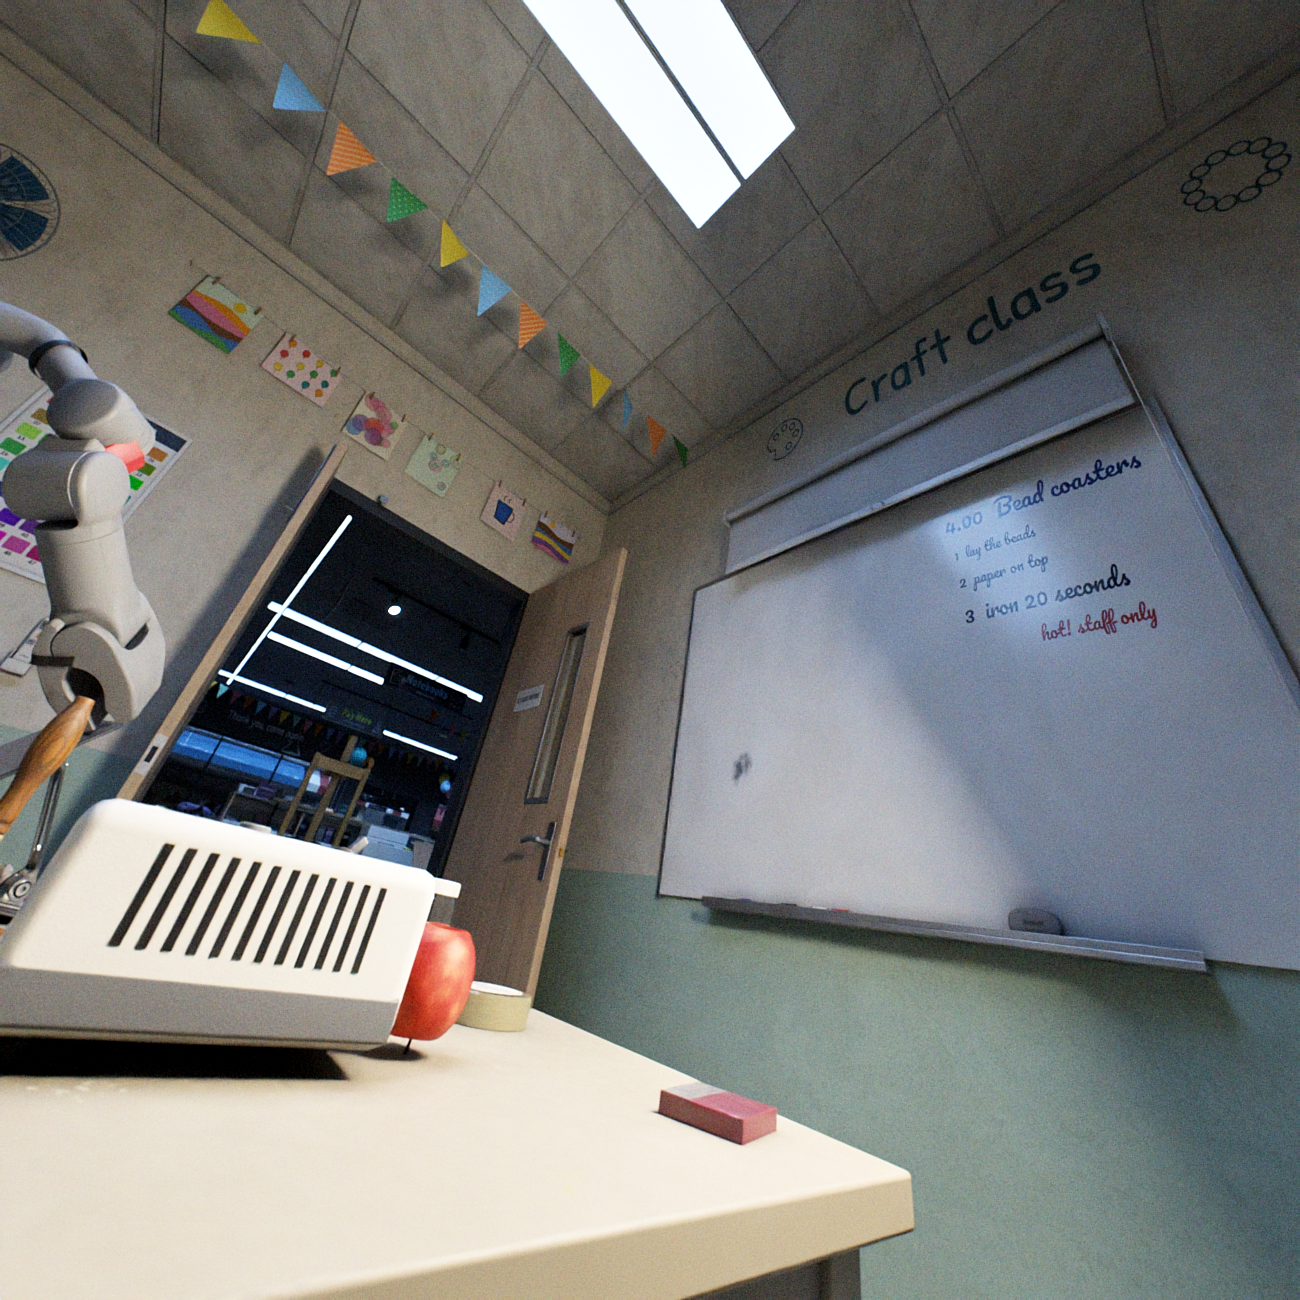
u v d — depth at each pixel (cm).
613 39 191.7
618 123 211.3
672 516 322.9
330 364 275.9
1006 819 131.4
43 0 212.1
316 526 499.8
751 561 234.2
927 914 134.6
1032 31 173.7
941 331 225.3
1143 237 176.1
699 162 217.2
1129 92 181.6
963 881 132.2
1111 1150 98.3
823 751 176.4
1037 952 117.1
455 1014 42.0
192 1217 18.3
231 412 240.0
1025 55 178.8
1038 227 211.6
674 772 222.4
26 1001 25.6
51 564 55.8
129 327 222.4
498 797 240.1
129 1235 16.9
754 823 183.5
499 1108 34.4
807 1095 137.4
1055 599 145.4
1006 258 215.5
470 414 332.5
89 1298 14.4
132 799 164.2
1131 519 140.6
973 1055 117.7
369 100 220.6
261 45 211.8
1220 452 134.0
